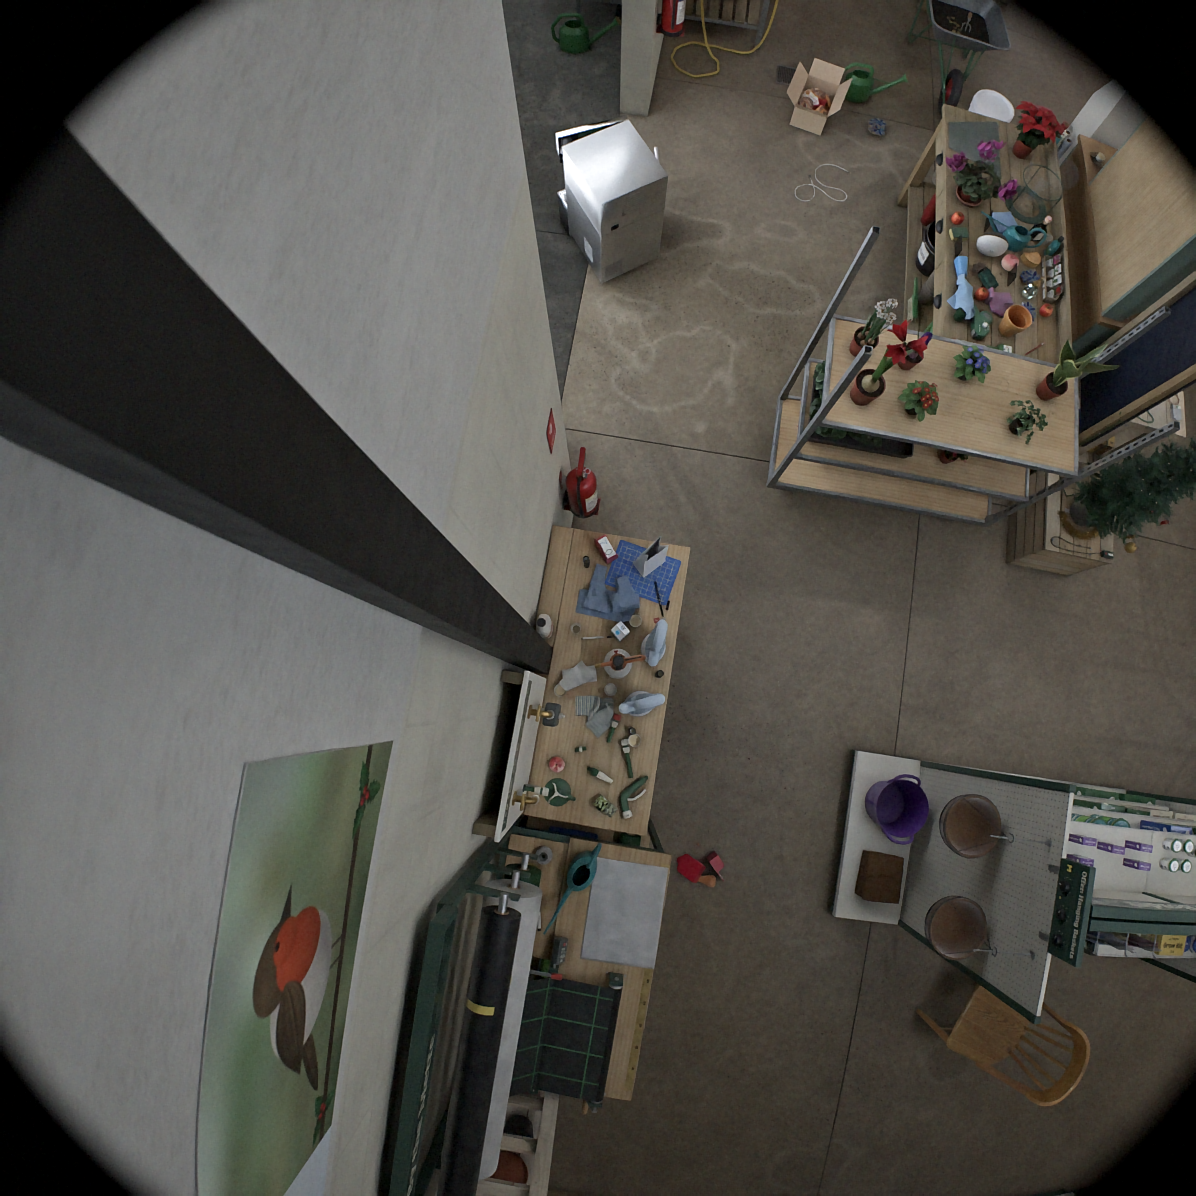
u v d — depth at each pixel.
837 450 3.264
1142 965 3.515
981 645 3.764
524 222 1.490
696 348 3.993
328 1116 1.065
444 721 1.555
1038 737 3.695
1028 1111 3.408
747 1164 3.388
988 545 3.840
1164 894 2.521
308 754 0.833
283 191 0.562
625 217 3.492
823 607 3.790
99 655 0.450
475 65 0.957
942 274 3.237
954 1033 3.065
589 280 4.051
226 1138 0.694
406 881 1.431
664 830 3.630
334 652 0.878
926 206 3.800
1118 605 3.796
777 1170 3.382
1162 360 2.781
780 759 3.680
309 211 0.614
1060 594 3.804
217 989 0.662
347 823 1.008
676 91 4.254
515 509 2.011
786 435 3.717
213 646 0.598
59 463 0.378
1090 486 3.214
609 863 2.777
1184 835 2.551
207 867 0.632
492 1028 1.786
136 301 0.311
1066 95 4.324
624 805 2.755
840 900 3.438
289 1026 0.867
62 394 0.277
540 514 2.545
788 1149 3.399
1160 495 2.900
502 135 1.182
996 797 2.769
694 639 3.765
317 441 0.543
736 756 3.682
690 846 3.619
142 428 0.337
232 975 0.694
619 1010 2.700
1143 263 2.778
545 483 2.543
